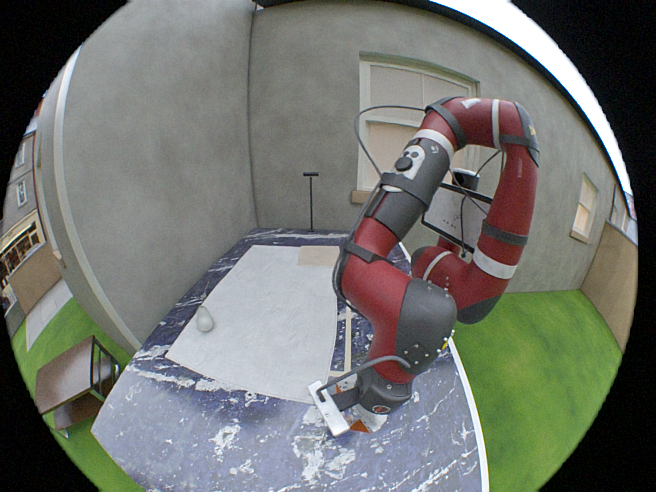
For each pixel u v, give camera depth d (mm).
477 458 182
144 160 530
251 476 231
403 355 178
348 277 263
